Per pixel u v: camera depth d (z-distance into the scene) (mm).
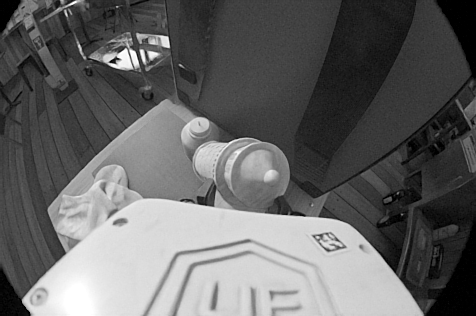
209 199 107
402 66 92
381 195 948
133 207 54
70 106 1084
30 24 453
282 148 303
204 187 114
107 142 957
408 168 1116
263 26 167
